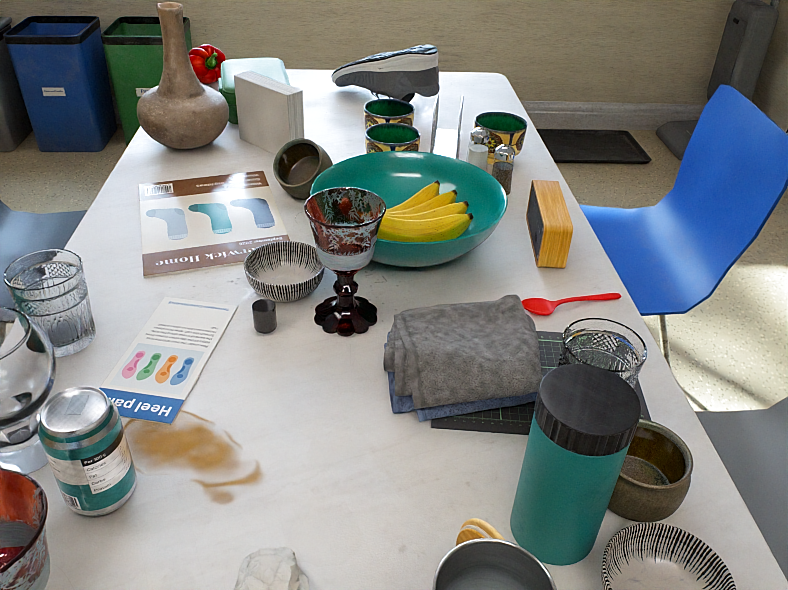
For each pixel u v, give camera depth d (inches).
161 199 43.41
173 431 28.05
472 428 28.63
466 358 28.69
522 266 38.90
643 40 123.02
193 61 59.36
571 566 23.66
